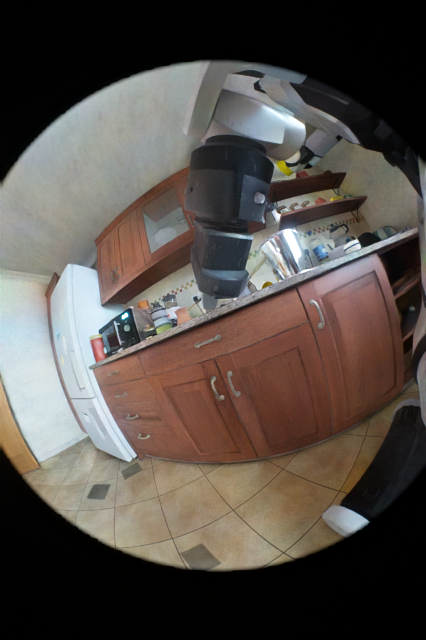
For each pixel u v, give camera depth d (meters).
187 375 0.611
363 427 0.401
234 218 0.113
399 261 0.604
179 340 0.619
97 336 0.889
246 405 0.546
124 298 1.308
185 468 0.638
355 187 0.670
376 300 0.405
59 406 0.963
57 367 1.133
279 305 0.520
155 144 0.660
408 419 0.145
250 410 0.541
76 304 0.878
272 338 0.526
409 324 0.386
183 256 1.091
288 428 0.497
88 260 1.620
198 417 0.601
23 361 0.690
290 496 0.269
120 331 0.897
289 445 0.488
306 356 0.491
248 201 0.104
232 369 0.562
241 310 0.555
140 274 0.992
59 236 0.941
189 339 0.608
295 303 0.505
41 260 0.966
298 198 0.990
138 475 0.555
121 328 0.894
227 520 0.220
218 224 0.129
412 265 0.468
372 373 0.402
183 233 0.899
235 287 0.148
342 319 0.455
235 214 0.108
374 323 0.409
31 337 0.904
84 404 0.772
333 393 0.453
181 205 0.911
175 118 0.453
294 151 0.080
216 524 0.201
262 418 0.533
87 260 1.613
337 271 0.457
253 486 0.401
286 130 0.057
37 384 0.788
